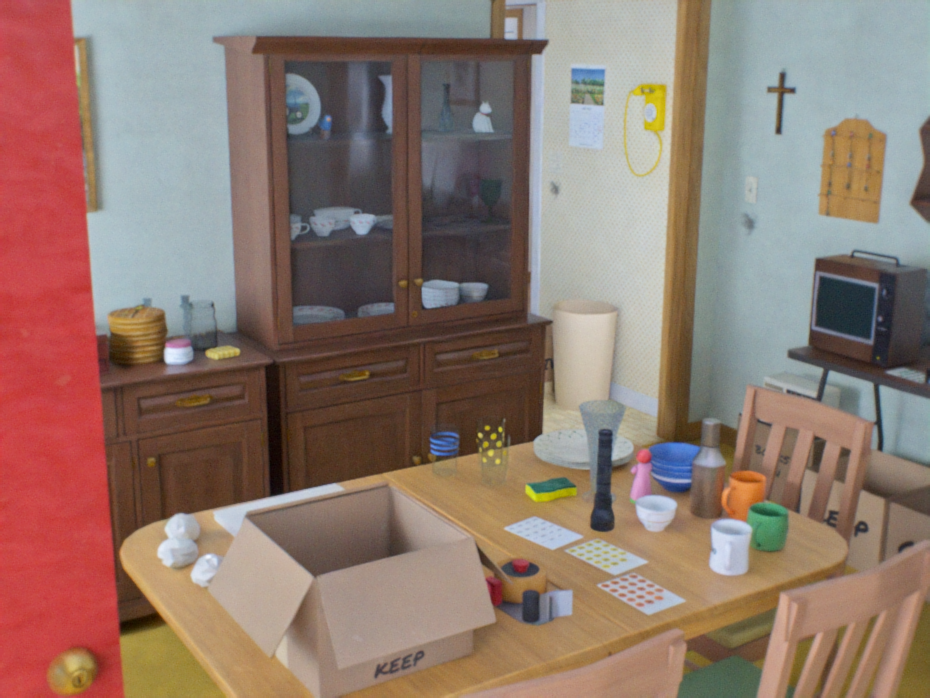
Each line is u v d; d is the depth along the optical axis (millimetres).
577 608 2212
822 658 2041
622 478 2885
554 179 6294
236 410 3634
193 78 3827
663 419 5469
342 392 3886
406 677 1965
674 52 5383
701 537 2538
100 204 3751
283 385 3760
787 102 4853
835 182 4683
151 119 3781
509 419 4299
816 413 2995
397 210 3953
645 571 2371
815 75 4710
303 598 1833
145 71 3737
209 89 3864
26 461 1273
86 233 1263
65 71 1214
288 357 3741
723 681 2510
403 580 1896
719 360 5398
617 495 2774
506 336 4208
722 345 5368
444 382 4102
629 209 5800
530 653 2046
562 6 6040
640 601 2240
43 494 1293
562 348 5850
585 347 5774
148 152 3799
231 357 3660
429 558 1930
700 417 5482
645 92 5464
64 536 1318
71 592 1337
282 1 3935
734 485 2612
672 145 5174
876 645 2142
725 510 2687
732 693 2463
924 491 4039
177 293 3957
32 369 1257
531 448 3097
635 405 5938
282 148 3678
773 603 2420
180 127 3839
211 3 3805
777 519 2439
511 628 2134
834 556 2445
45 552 1308
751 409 3139
